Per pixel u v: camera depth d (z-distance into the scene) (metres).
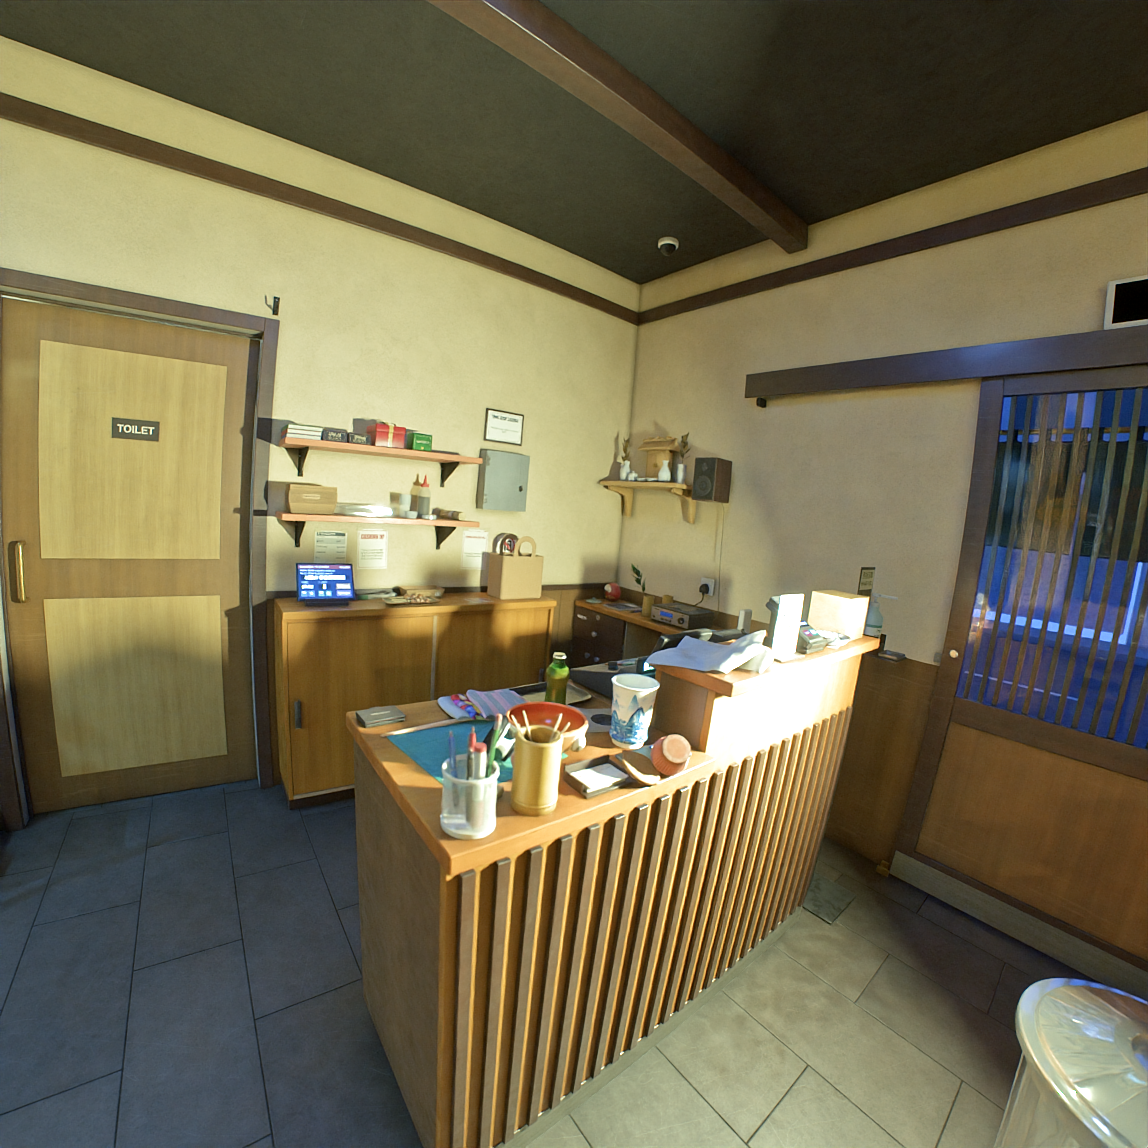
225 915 1.429
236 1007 1.138
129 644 1.847
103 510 1.733
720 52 1.305
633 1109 0.997
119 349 1.681
